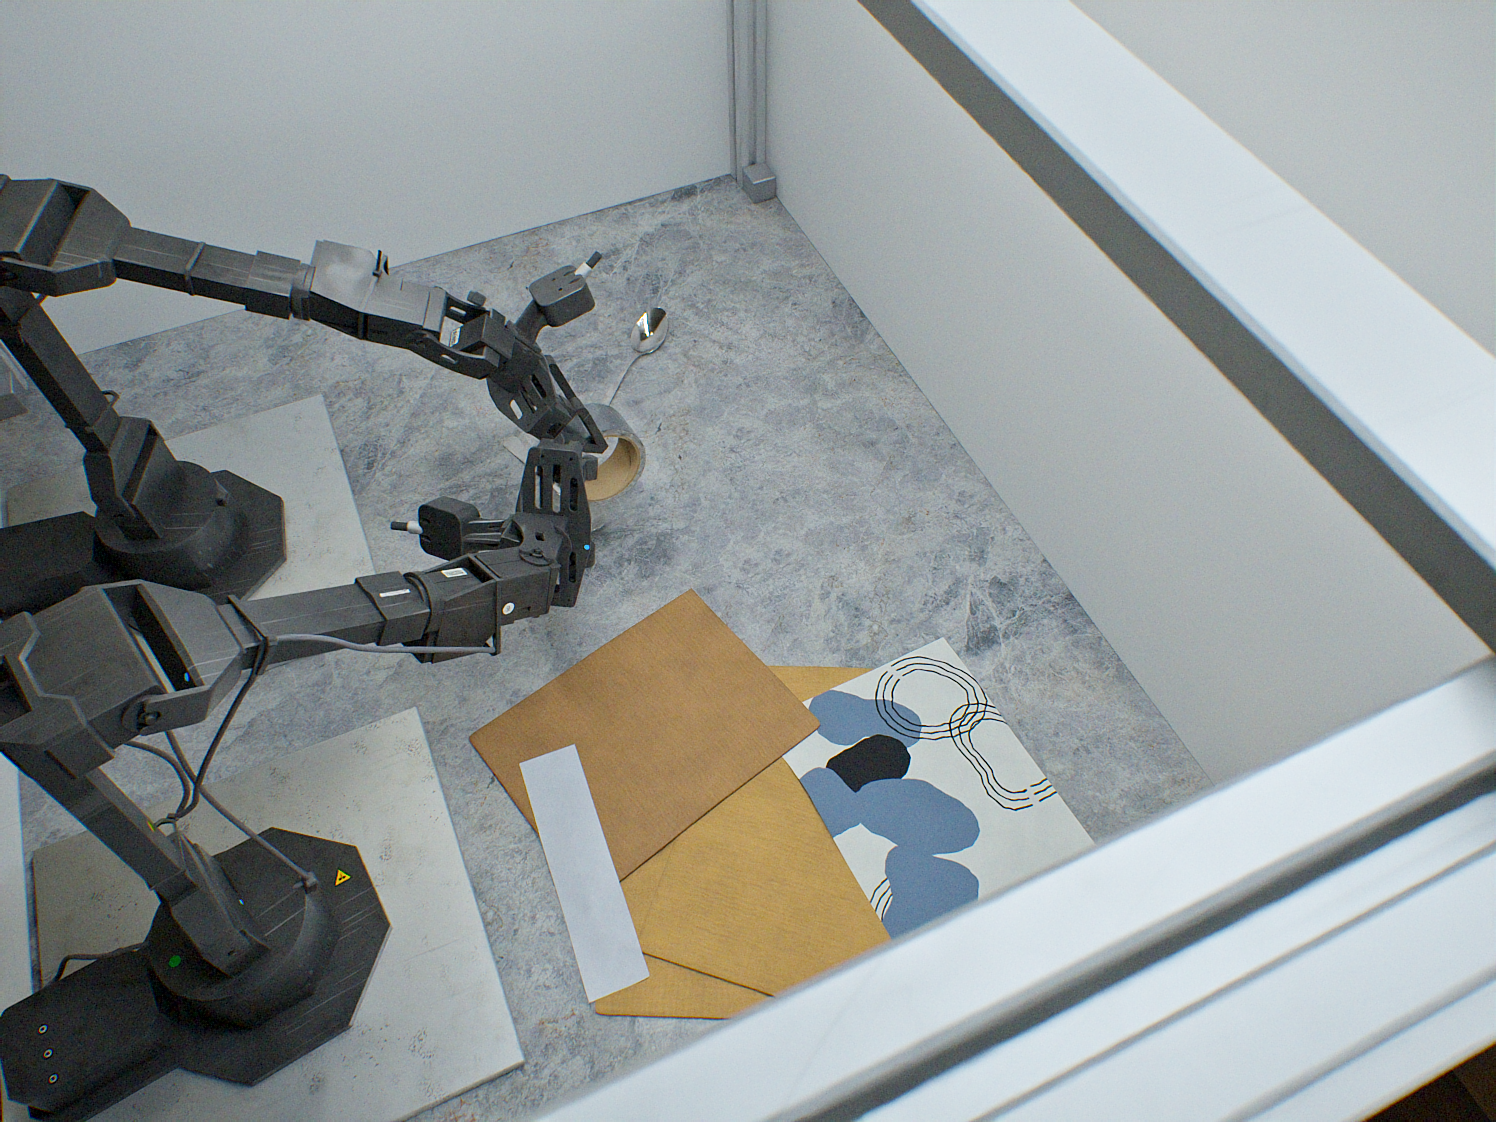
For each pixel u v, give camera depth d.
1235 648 0.946
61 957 0.949
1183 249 0.218
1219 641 0.964
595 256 0.972
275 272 0.890
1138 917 0.157
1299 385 0.200
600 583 1.188
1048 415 1.098
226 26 1.178
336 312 0.910
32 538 1.144
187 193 1.296
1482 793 0.178
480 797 1.046
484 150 1.415
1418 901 0.159
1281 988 0.152
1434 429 0.190
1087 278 0.960
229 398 1.349
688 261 1.495
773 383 1.361
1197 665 1.008
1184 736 1.069
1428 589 0.730
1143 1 0.786
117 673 0.610
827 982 0.152
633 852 1.005
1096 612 1.144
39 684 0.604
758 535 1.225
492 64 1.333
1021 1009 0.157
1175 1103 0.143
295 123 1.287
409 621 0.754
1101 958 0.155
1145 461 0.974
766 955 0.952
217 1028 0.907
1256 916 0.166
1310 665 0.864
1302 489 0.806
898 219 1.252
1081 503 1.097
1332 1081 0.145
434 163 1.400
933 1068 0.154
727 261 1.495
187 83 1.205
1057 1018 0.158
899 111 1.165
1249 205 0.226
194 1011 0.897
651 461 1.288
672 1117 0.143
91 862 0.998
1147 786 1.050
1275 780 0.170
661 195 1.579
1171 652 1.040
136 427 1.072
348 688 1.114
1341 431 0.195
